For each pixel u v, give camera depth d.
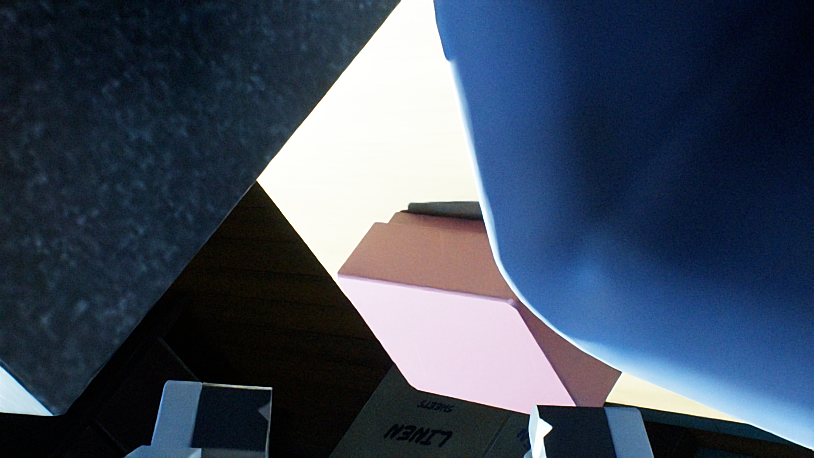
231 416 0.194
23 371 0.282
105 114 0.294
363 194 0.645
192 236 0.305
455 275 0.580
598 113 0.316
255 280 2.713
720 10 0.342
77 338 0.289
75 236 0.289
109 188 0.294
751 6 0.357
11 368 0.280
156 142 0.301
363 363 2.725
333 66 0.329
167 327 2.918
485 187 0.311
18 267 0.282
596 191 0.330
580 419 0.200
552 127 0.306
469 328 0.588
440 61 0.538
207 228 0.307
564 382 0.579
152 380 2.876
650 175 0.342
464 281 0.575
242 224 2.562
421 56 0.542
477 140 0.300
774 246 0.329
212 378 3.245
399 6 0.527
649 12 0.313
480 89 0.290
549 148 0.309
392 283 0.598
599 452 0.194
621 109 0.323
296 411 3.110
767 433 2.102
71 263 0.288
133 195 0.297
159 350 2.884
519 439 2.322
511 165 0.308
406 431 2.410
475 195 0.594
